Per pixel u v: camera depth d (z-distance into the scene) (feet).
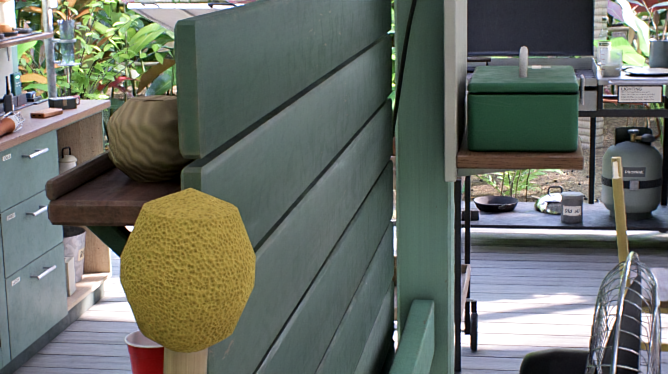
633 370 5.781
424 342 6.066
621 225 12.784
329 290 4.446
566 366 5.795
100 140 18.280
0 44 16.330
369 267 5.595
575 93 5.952
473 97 5.935
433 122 6.486
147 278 2.463
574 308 17.645
